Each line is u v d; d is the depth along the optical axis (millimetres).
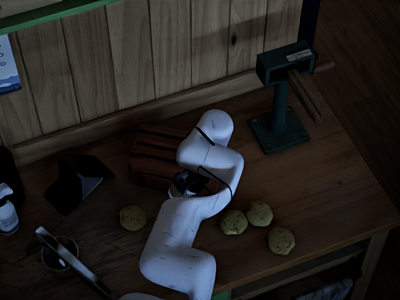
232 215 2239
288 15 2367
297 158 2376
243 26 2329
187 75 2406
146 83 2364
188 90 2451
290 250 2173
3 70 2098
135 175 2301
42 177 2377
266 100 2523
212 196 1589
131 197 2316
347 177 2324
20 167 2404
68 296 2127
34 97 2230
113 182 2353
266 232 2222
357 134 3473
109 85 2309
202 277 1469
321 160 2367
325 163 2359
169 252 1495
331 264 2371
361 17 3925
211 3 2205
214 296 2182
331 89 3642
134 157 2265
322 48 3806
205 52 2355
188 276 1470
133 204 2301
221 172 1647
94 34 2129
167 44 2267
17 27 1628
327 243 2191
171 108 2466
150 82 2367
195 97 2469
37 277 2168
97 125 2395
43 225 2271
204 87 2456
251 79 2505
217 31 2304
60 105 2297
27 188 2354
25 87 2186
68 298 2124
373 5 3974
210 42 2329
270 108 2502
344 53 3779
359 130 3487
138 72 2313
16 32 2024
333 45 3815
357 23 3900
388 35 3839
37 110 2276
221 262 2170
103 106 2371
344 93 3623
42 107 2274
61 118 2342
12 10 1628
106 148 2434
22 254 2215
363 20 3911
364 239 2358
